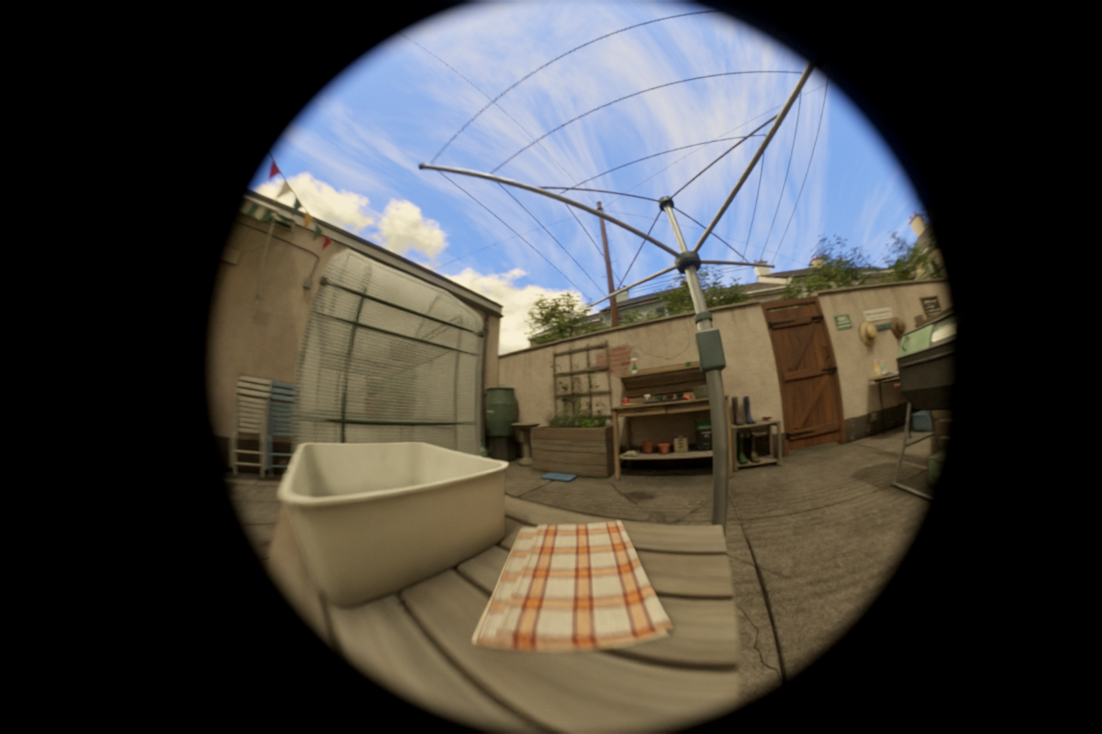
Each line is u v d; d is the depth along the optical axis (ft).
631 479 7.313
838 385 5.145
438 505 0.633
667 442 7.672
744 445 6.901
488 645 0.270
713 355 1.877
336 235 4.986
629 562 0.672
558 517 1.190
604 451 7.917
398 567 0.405
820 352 5.775
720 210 1.630
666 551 0.744
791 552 1.699
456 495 0.716
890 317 3.648
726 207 1.574
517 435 12.353
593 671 0.214
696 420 7.522
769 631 0.712
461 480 0.737
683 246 2.233
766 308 7.182
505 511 1.246
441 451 1.343
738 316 7.781
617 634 0.329
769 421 5.949
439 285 10.435
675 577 0.551
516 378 13.096
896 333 3.402
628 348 10.013
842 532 1.387
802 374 6.080
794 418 6.056
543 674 0.201
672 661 0.213
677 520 3.894
